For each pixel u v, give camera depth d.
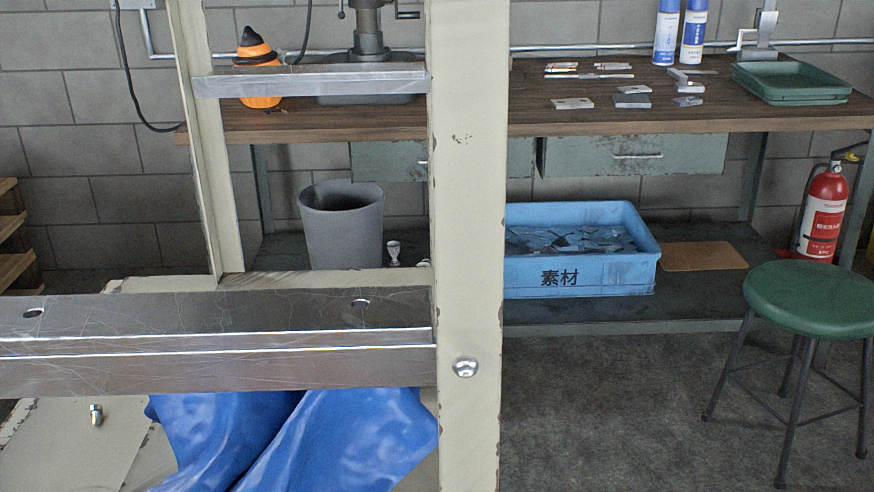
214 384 0.302
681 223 2.797
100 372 0.298
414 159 1.950
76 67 2.586
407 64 0.684
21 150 2.717
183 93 0.677
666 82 2.228
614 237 2.543
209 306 0.309
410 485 0.511
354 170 1.960
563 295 2.320
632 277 2.299
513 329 2.204
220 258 0.779
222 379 0.301
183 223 2.865
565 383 2.247
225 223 0.762
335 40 2.568
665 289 2.366
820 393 2.184
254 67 0.683
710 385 2.227
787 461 1.831
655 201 2.876
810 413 2.106
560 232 2.586
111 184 2.785
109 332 0.293
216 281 0.767
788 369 2.107
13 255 2.688
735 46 2.593
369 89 0.700
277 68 0.679
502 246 0.274
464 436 0.314
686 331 2.223
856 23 2.588
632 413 2.119
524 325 2.201
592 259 2.253
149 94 2.636
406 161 1.952
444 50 0.241
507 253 2.451
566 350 2.400
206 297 0.316
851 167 2.833
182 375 0.300
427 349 0.297
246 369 0.299
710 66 2.393
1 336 0.292
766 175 2.838
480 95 0.248
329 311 0.304
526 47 2.572
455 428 0.312
